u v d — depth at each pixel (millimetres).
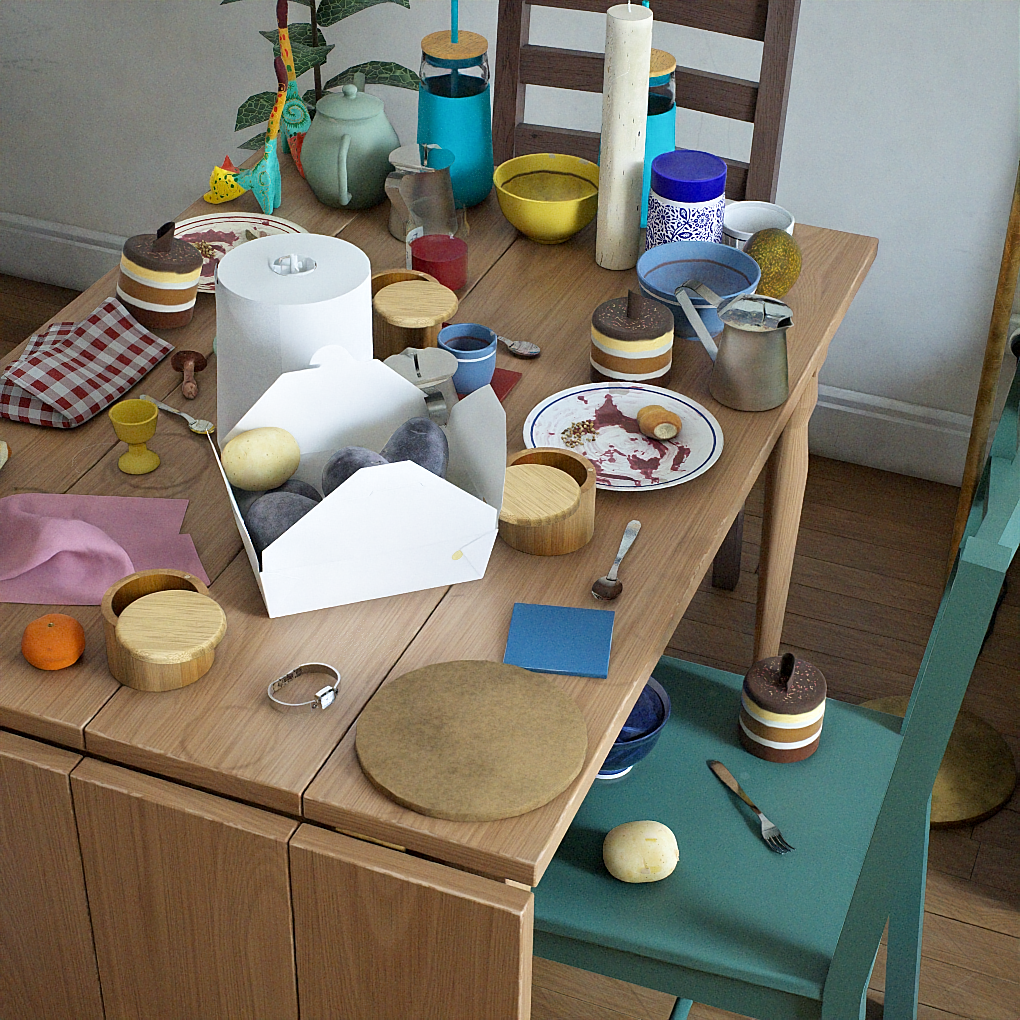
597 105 3160
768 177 2609
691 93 2614
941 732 1572
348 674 1667
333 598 1736
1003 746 2707
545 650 1690
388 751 1573
